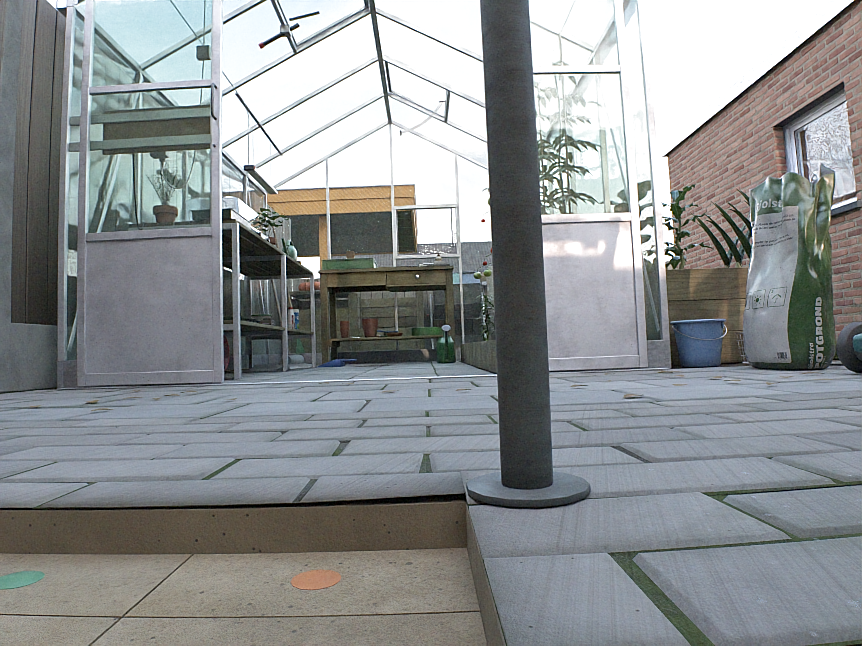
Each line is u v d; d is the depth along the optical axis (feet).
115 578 1.296
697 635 0.721
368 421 3.078
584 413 3.090
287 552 1.463
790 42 14.926
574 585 0.877
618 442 2.164
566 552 1.049
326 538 1.465
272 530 1.466
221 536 1.465
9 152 7.107
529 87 1.483
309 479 1.750
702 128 20.557
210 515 1.468
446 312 17.708
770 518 1.173
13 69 7.164
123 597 1.189
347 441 2.503
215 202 7.521
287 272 15.262
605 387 4.867
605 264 7.513
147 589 1.233
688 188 8.907
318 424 3.032
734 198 18.633
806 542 1.005
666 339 7.575
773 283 6.185
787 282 5.982
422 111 16.248
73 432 2.980
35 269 7.637
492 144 1.490
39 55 7.738
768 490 1.405
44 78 7.861
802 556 0.941
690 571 0.913
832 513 1.155
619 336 7.461
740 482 1.445
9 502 1.498
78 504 1.471
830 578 0.844
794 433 2.166
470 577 1.267
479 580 1.107
